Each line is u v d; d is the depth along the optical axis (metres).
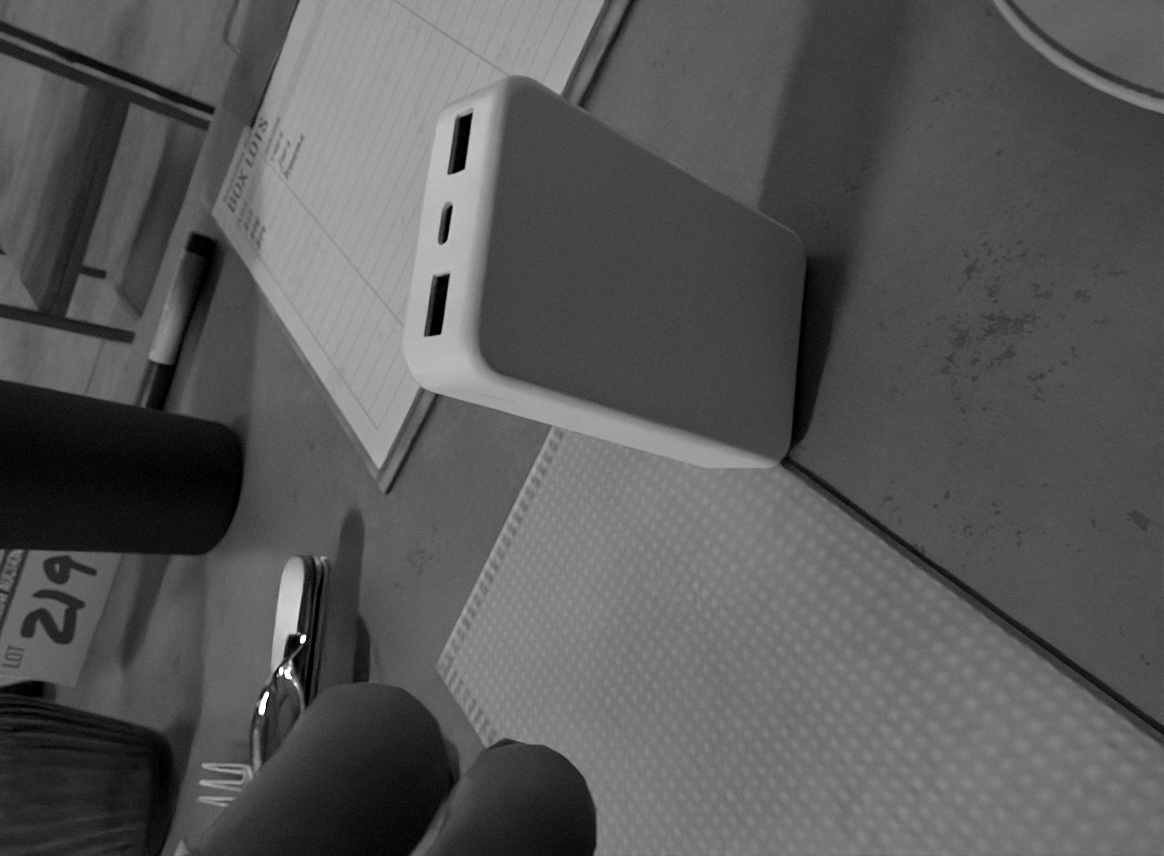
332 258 0.487
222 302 0.594
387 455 0.418
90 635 0.646
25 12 4.918
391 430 0.418
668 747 0.280
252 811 0.074
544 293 0.208
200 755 0.504
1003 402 0.230
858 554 0.247
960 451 0.235
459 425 0.390
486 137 0.203
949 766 0.222
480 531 0.368
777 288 0.265
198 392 0.597
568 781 0.091
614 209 0.223
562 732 0.312
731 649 0.269
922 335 0.248
